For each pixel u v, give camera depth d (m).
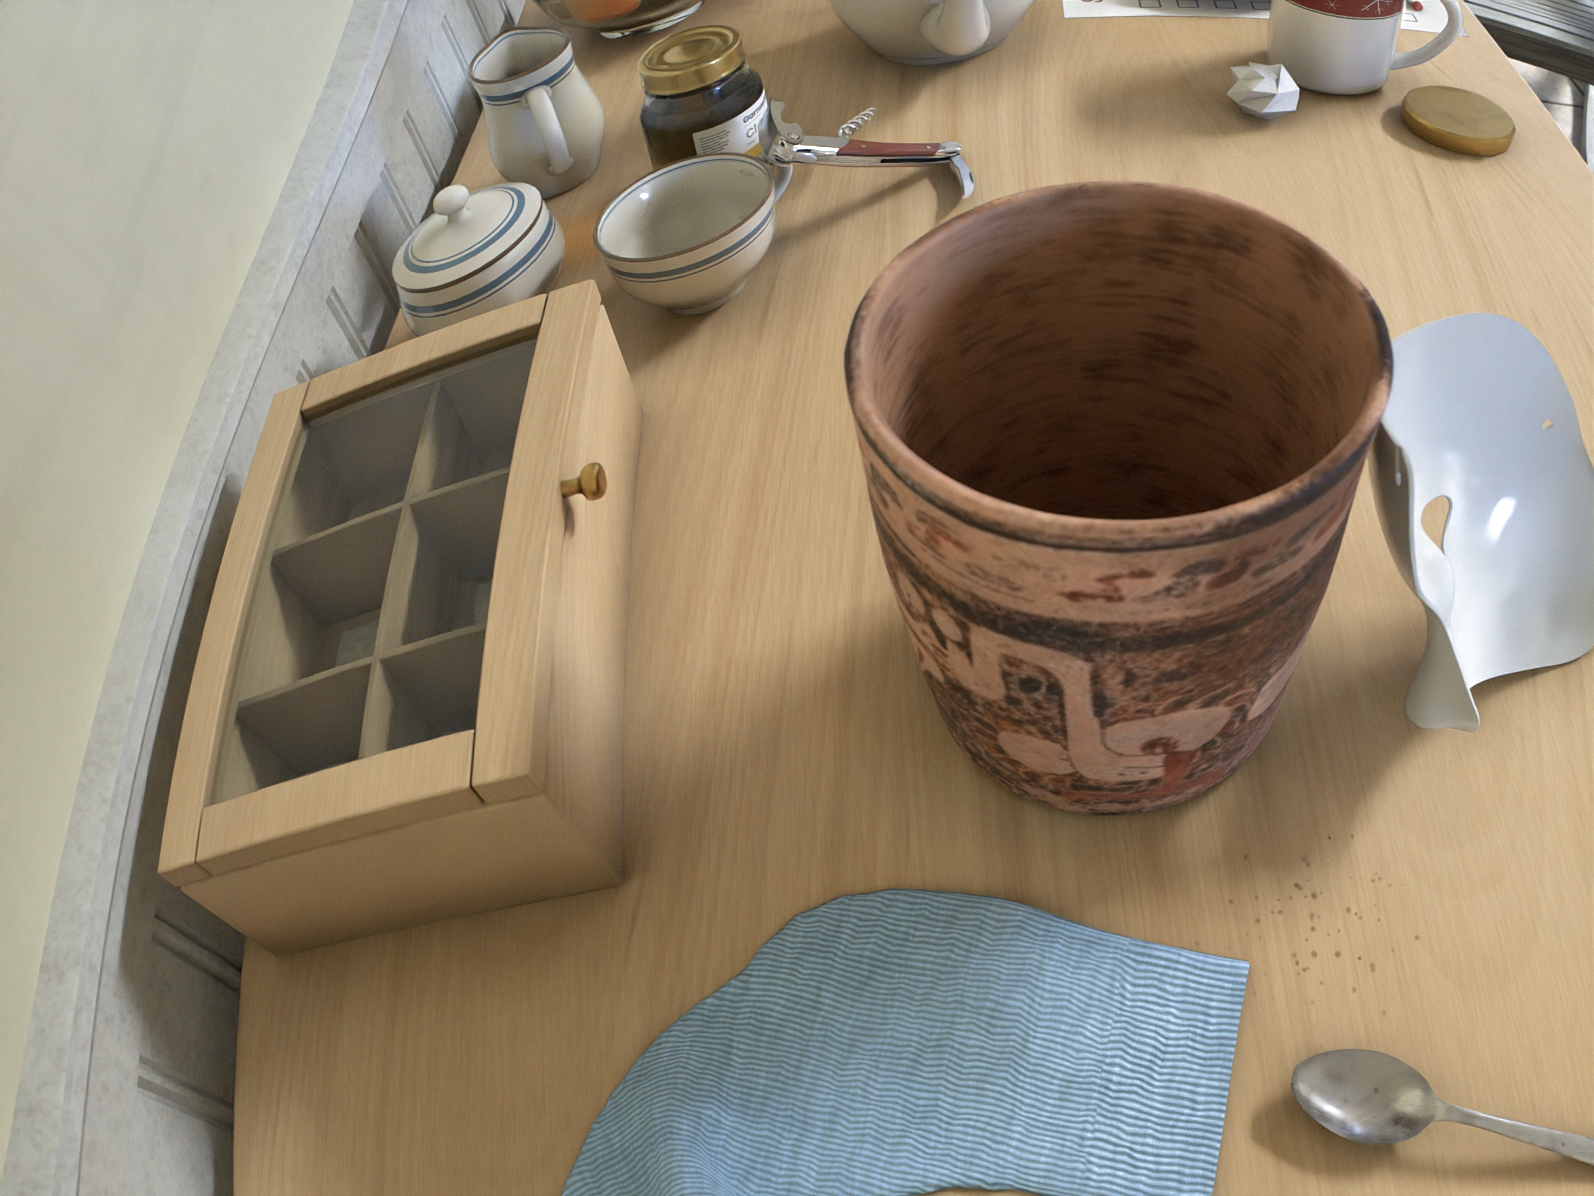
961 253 0.328
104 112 0.363
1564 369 0.529
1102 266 0.355
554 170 0.529
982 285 0.346
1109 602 0.306
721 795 0.441
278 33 0.459
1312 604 0.359
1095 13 0.640
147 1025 0.368
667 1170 0.371
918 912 0.422
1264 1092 0.411
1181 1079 0.407
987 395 0.393
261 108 0.443
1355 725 0.457
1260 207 0.561
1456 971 0.427
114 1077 0.338
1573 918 0.435
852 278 0.535
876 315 0.307
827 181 0.566
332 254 0.494
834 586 0.472
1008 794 0.443
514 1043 0.407
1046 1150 0.398
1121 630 0.318
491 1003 0.411
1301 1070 0.405
